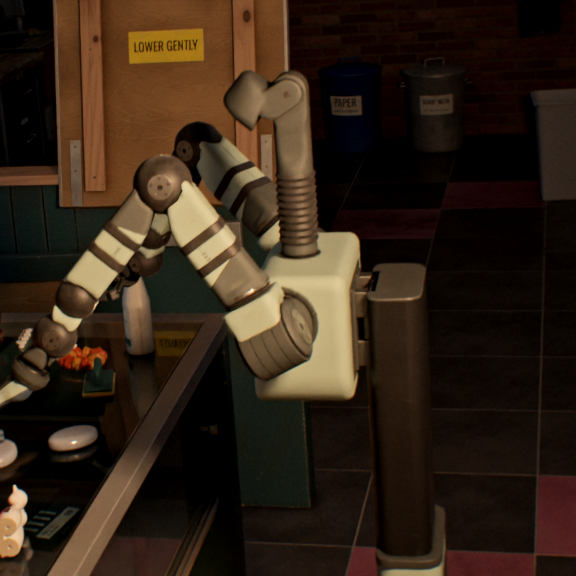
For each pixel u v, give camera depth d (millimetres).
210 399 3566
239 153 2871
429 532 2587
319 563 4329
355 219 7596
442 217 7497
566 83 8845
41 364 2421
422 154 8735
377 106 8851
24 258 4592
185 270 4540
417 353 2494
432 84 8621
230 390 3577
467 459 4887
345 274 2479
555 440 4964
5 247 4681
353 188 8160
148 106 4463
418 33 8979
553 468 4772
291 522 4581
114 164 4500
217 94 4407
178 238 2363
